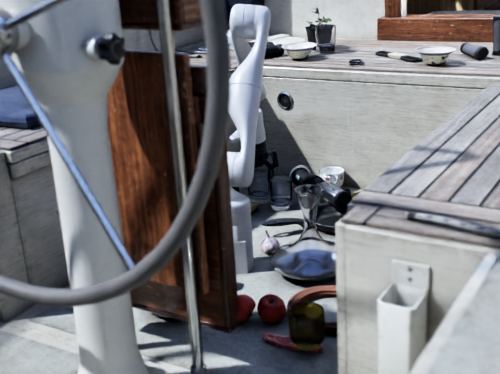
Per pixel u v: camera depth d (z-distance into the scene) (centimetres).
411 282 115.5
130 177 144.1
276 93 258.4
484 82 219.6
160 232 144.8
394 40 290.2
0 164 171.9
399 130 238.6
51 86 118.0
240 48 205.2
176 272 146.1
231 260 145.8
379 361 115.2
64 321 177.5
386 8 290.6
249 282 190.7
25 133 184.2
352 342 126.0
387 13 291.0
